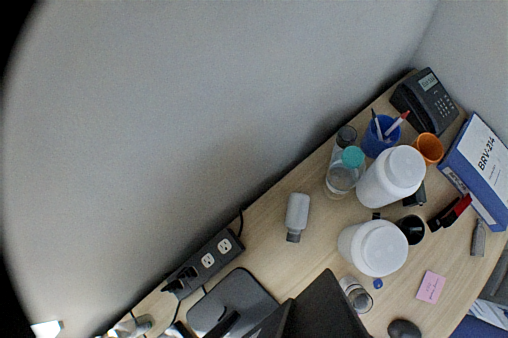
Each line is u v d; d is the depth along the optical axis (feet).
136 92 0.394
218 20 0.425
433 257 1.316
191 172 0.835
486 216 1.328
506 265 2.027
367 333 0.295
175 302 1.196
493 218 1.259
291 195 1.380
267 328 0.588
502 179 1.357
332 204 1.493
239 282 1.254
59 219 0.341
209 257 1.248
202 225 1.335
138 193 0.636
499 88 1.314
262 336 0.533
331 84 1.193
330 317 0.424
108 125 0.377
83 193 0.402
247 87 0.722
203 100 0.609
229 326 0.948
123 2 0.214
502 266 2.075
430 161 1.290
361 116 1.767
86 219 0.456
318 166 1.601
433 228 1.365
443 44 1.548
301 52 0.777
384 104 1.818
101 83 0.293
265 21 0.534
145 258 0.988
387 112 1.785
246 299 1.209
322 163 1.610
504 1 0.760
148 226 0.822
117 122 0.397
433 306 1.170
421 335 1.029
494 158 1.434
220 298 1.204
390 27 1.098
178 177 0.784
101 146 0.390
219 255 1.256
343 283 1.178
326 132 1.839
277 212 1.477
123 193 0.566
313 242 1.396
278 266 1.335
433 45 1.652
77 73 0.226
